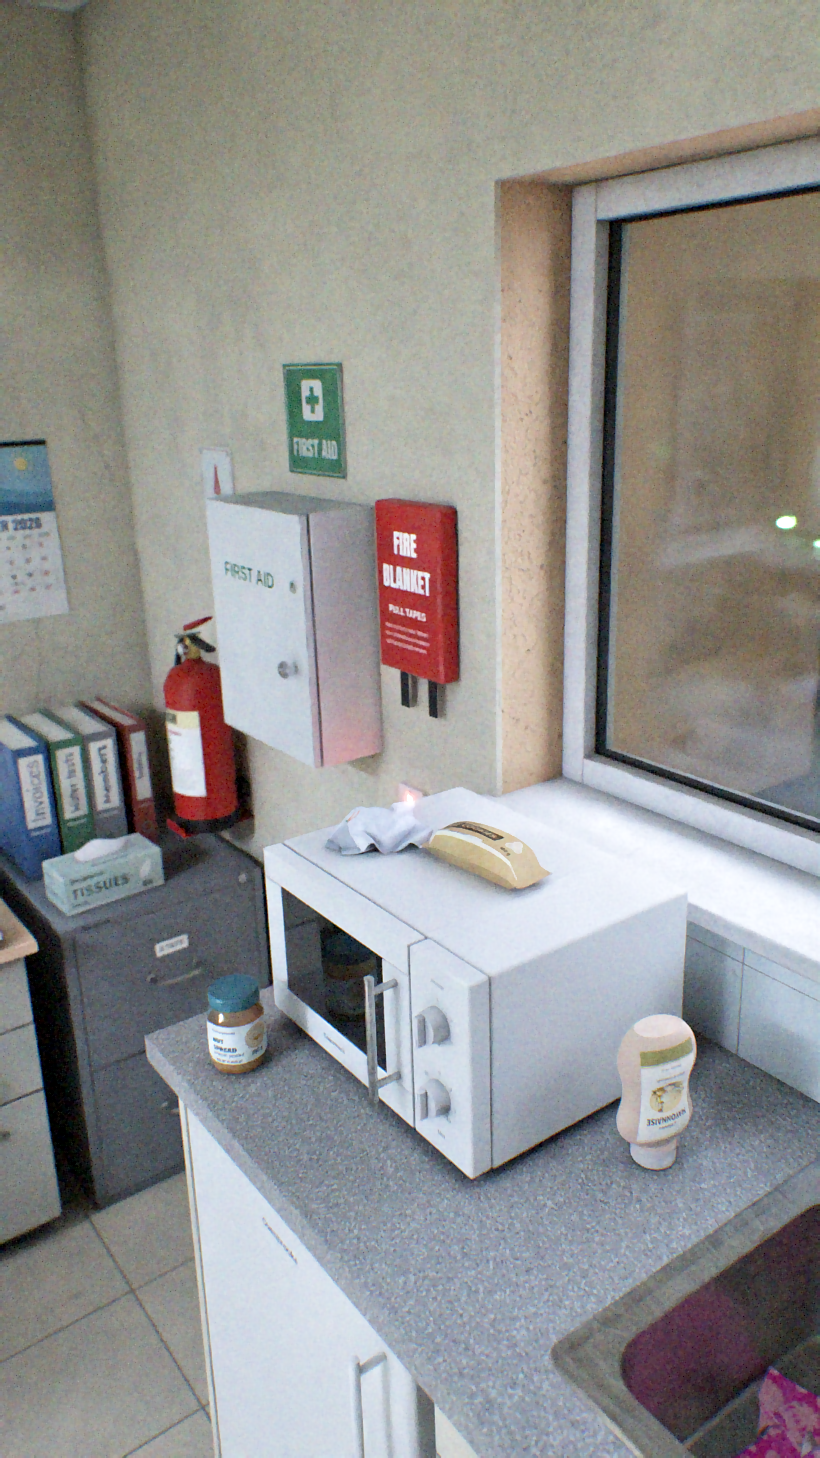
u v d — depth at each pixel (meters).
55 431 2.658
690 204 1.460
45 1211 2.394
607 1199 1.252
